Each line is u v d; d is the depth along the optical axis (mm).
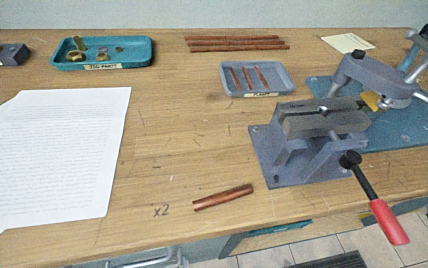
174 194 288
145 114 381
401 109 432
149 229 257
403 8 710
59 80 423
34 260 228
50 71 439
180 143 345
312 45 613
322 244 1071
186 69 483
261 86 457
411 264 1045
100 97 398
